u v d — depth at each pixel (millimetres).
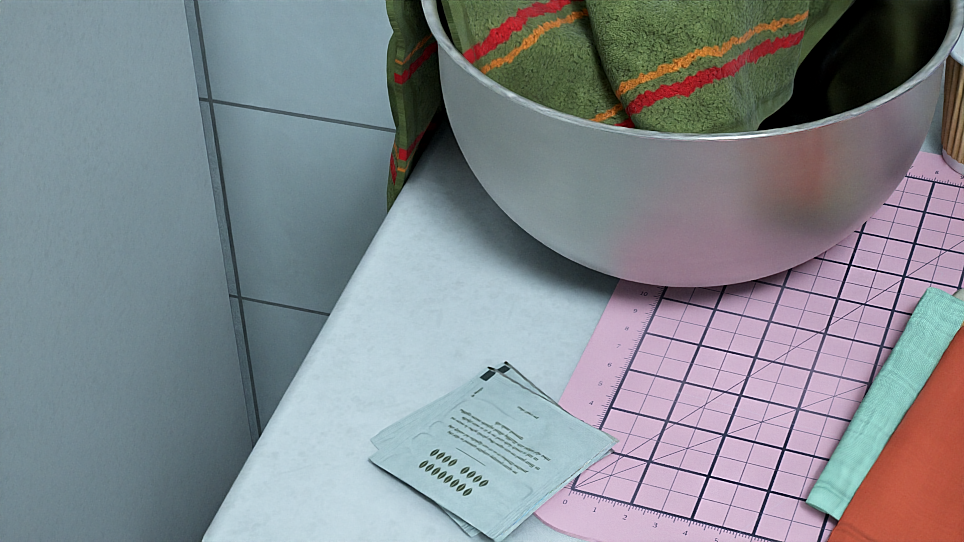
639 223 773
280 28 1366
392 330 845
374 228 1462
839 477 744
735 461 773
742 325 837
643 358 823
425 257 885
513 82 862
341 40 1355
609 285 865
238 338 1592
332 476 776
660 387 808
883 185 795
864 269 865
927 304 812
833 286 856
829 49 925
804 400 799
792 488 760
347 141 1414
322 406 809
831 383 807
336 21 1346
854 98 911
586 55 872
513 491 755
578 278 869
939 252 873
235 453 1640
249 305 1562
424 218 908
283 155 1443
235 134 1445
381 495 767
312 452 787
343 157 1426
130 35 1305
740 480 764
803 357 820
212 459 1591
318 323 1549
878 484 737
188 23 1390
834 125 748
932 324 804
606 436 777
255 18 1367
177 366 1485
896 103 765
